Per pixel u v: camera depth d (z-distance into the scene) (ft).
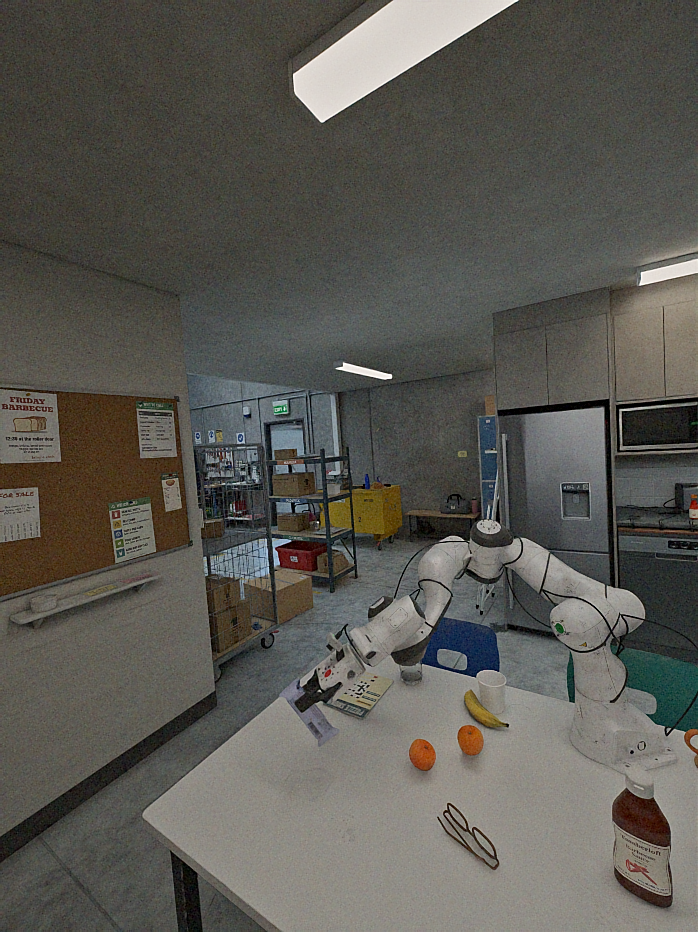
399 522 19.511
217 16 2.747
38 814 5.431
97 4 2.625
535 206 5.326
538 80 3.420
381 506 18.139
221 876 2.474
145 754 6.699
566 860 2.429
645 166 4.657
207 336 10.168
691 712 3.953
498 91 3.502
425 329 10.907
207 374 14.988
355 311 9.036
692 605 8.084
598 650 3.034
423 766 2.997
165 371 7.203
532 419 9.290
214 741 6.968
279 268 6.631
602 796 2.834
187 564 7.477
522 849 2.511
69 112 3.417
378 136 3.922
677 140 4.264
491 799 2.870
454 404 19.049
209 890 4.592
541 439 9.222
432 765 3.020
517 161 4.420
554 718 3.635
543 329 9.175
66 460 5.795
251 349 11.764
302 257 6.303
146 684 6.754
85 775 5.935
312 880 2.415
